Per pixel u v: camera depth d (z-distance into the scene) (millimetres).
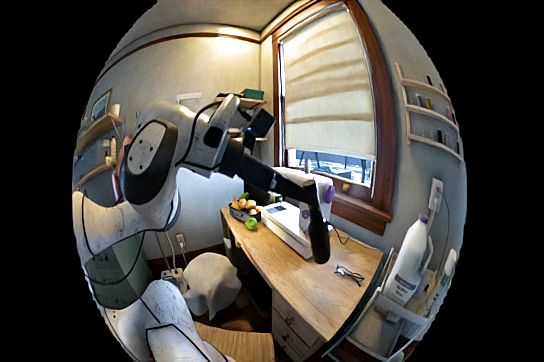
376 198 528
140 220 166
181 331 104
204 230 1317
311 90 790
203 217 1288
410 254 198
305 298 374
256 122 173
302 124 934
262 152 1458
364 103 504
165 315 114
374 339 267
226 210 1022
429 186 251
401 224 410
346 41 423
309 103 835
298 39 718
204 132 154
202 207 1265
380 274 503
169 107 151
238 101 172
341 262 502
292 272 492
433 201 217
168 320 110
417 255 172
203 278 737
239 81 1168
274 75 1035
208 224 1332
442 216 167
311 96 804
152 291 142
